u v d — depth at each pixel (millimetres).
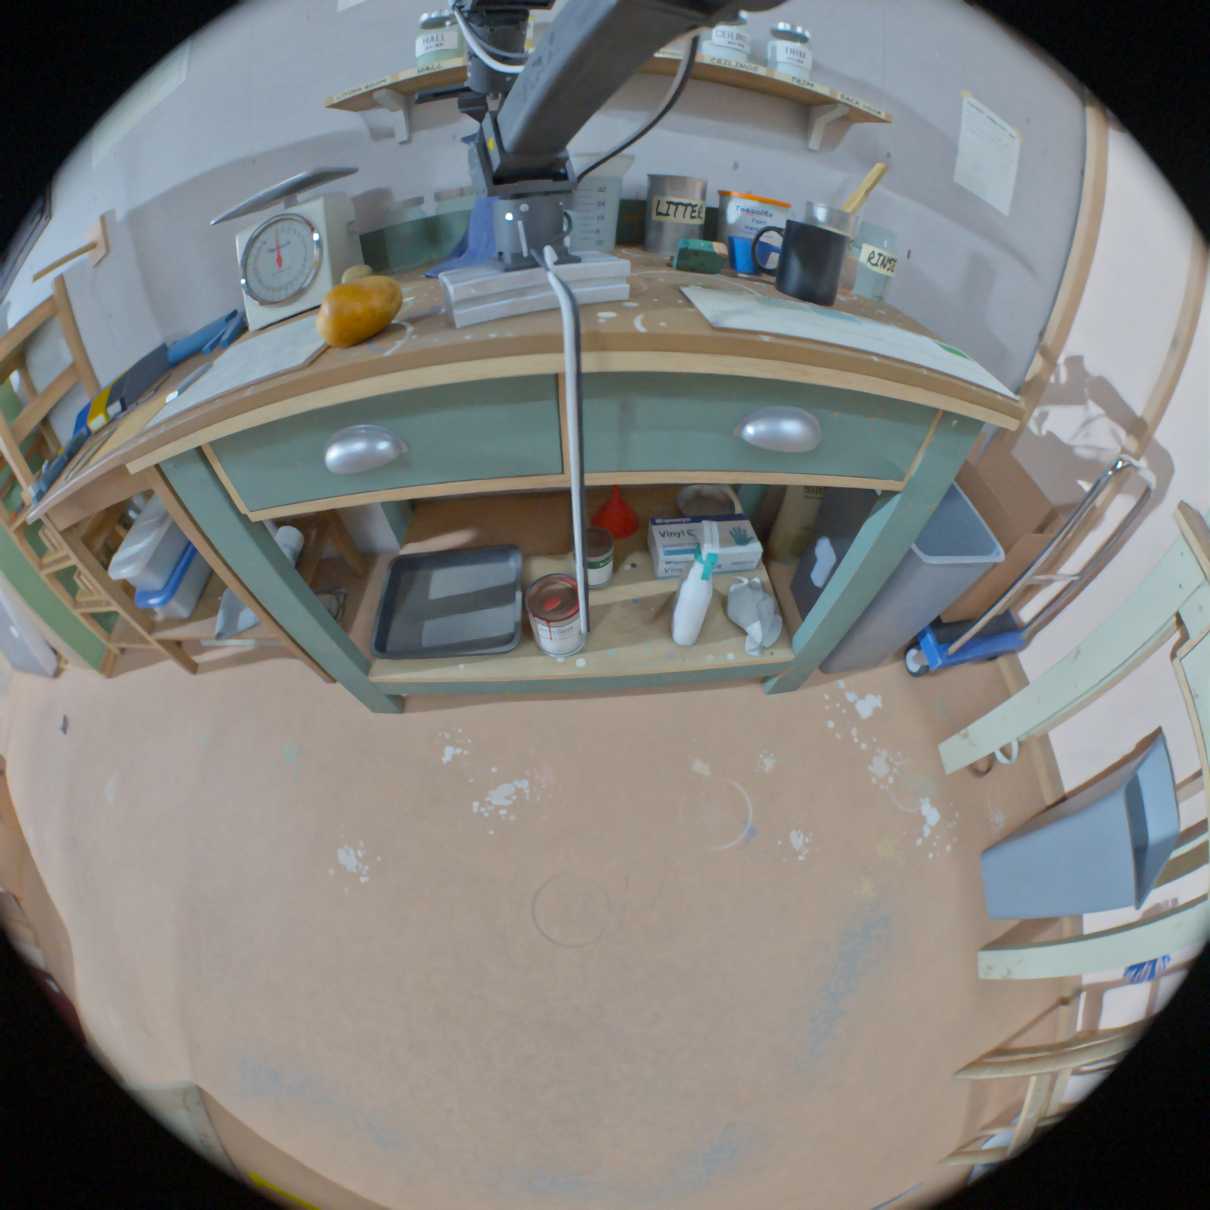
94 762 647
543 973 607
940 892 638
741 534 926
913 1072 333
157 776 710
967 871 653
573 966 619
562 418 380
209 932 493
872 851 732
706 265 430
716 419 388
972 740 743
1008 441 907
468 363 296
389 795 812
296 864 677
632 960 629
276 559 503
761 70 260
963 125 253
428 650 768
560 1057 486
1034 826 561
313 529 974
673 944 648
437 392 341
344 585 1162
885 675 1005
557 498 1079
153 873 525
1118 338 370
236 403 270
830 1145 240
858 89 286
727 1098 403
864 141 388
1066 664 485
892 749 878
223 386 285
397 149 404
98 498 379
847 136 389
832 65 254
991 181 343
